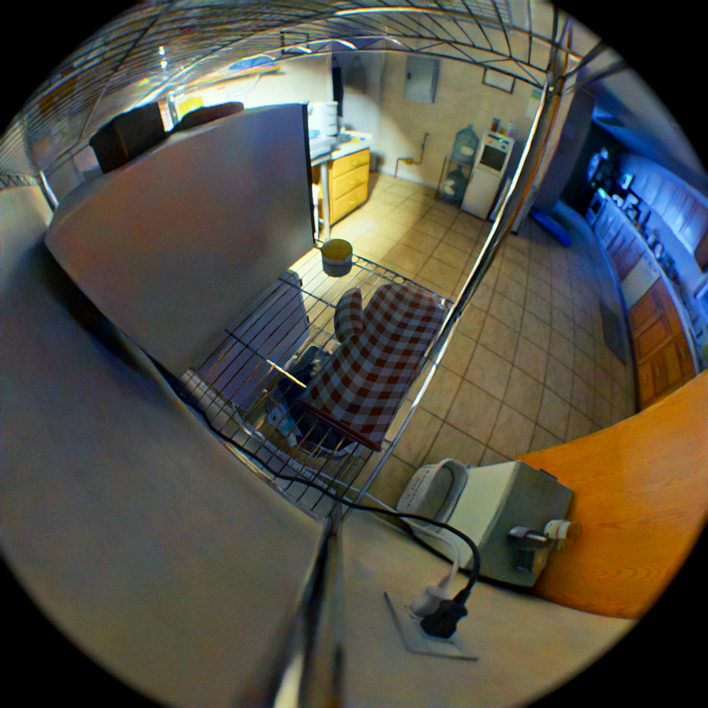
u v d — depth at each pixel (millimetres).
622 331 1595
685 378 514
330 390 328
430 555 597
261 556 135
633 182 1408
